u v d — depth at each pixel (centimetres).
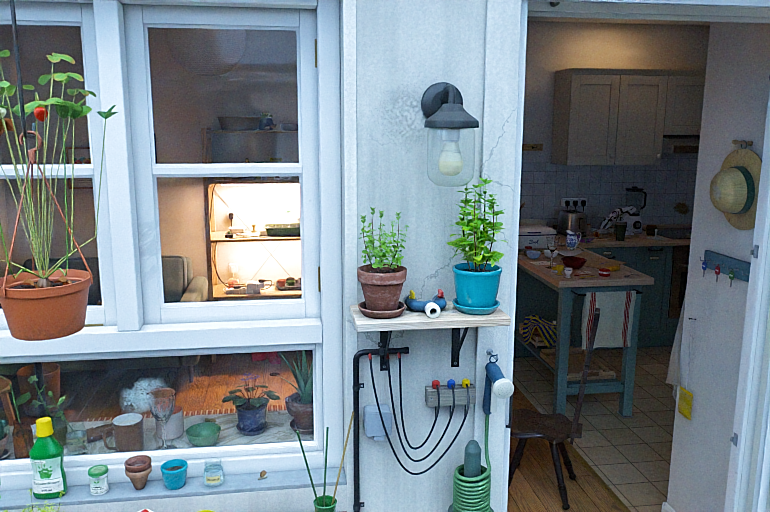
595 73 526.5
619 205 584.8
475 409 182.2
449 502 187.6
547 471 358.9
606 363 518.6
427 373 179.4
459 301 165.6
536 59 551.3
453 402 174.6
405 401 180.0
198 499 176.7
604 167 576.4
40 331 134.2
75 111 130.3
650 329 546.2
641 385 475.7
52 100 125.1
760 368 221.3
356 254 170.3
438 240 173.0
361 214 168.9
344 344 178.4
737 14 187.9
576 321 534.5
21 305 131.9
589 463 367.4
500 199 172.1
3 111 125.8
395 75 163.7
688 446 294.1
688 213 595.7
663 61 567.2
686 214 595.6
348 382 176.4
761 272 214.7
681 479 300.0
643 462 368.6
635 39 560.2
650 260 534.8
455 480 176.8
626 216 542.8
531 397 454.6
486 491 175.6
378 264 158.4
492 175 170.6
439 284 175.3
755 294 217.0
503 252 174.9
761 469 220.7
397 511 185.8
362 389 177.6
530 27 545.7
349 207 167.8
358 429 177.7
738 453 227.1
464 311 164.1
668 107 540.7
